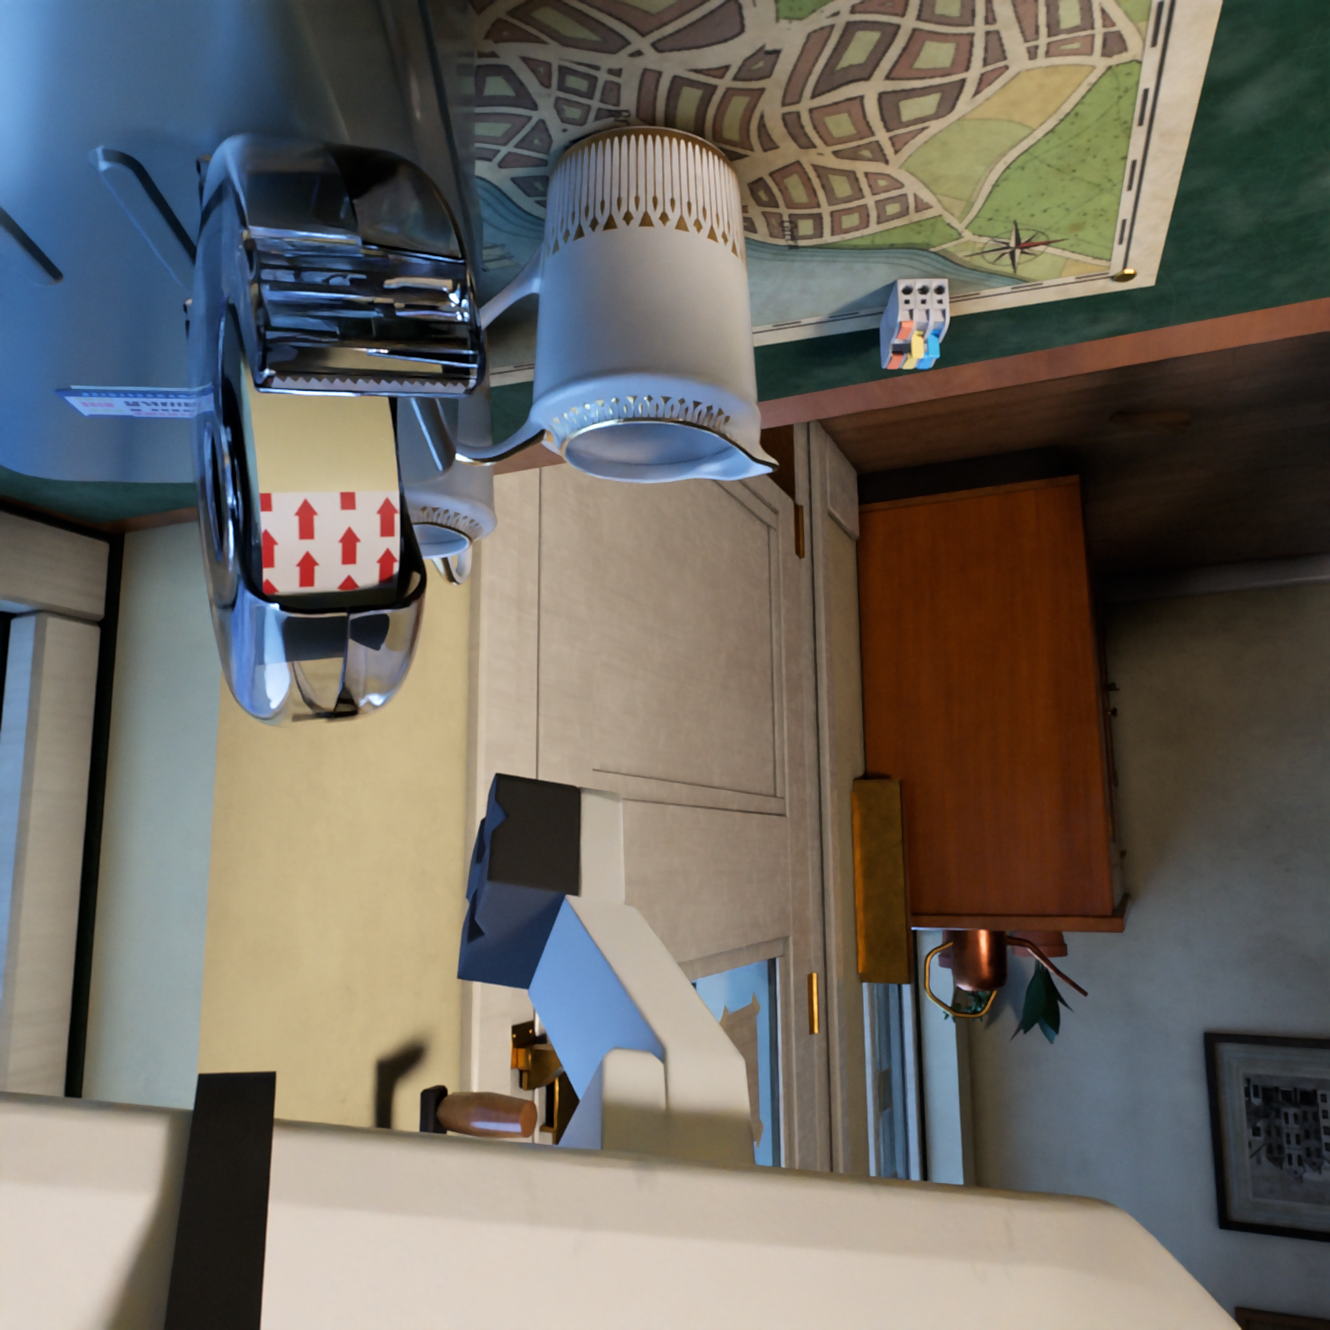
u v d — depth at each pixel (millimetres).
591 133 343
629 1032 103
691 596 1541
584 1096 100
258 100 143
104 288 189
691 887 1427
